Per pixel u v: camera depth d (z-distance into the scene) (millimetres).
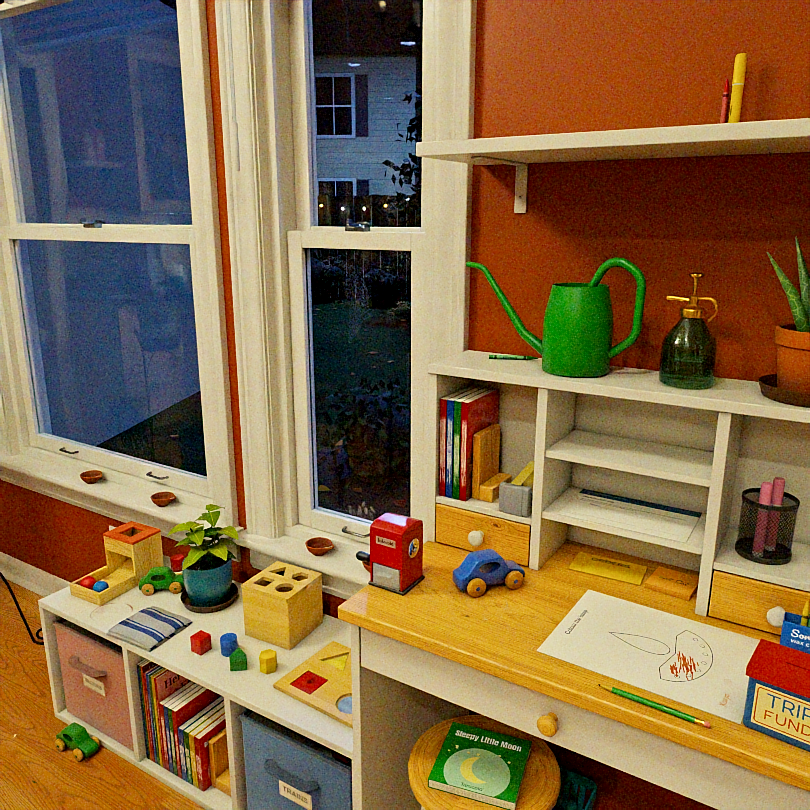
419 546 1232
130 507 2154
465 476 1338
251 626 1724
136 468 2272
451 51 1347
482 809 1161
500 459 1454
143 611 1814
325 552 1806
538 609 1160
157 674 1736
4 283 2435
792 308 1030
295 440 1878
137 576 1969
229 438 1915
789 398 1017
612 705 934
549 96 1281
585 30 1224
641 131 987
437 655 1104
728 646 1059
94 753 1856
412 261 1563
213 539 1912
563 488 1346
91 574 1968
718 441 1070
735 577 1100
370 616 1139
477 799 1176
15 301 2436
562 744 1015
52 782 1761
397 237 1570
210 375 1902
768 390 1047
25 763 1822
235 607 1866
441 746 1299
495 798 1163
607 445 1258
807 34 1060
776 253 1143
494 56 1319
